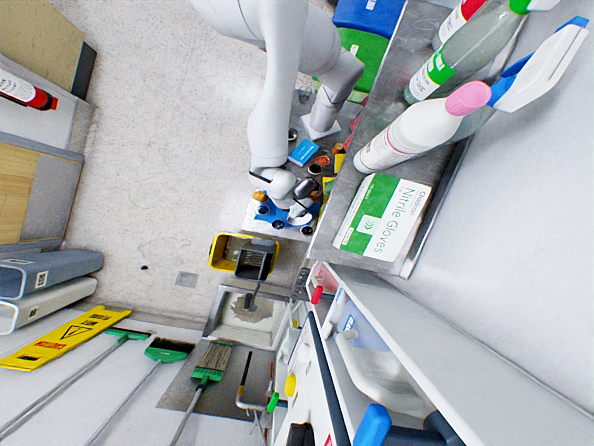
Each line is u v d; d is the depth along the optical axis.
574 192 0.242
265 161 0.371
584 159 0.244
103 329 1.443
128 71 1.584
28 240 1.470
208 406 1.088
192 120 1.640
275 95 0.260
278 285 1.825
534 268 0.253
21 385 1.004
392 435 0.185
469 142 0.423
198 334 1.646
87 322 1.455
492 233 0.318
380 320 0.282
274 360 1.528
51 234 1.603
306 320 0.564
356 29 1.052
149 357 1.326
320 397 0.330
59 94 1.351
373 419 0.182
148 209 1.711
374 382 0.247
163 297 1.805
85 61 1.509
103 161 1.656
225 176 1.700
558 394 0.195
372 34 1.027
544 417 0.163
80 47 1.448
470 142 0.424
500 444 0.131
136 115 1.623
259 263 1.483
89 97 1.597
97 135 1.631
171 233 1.741
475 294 0.310
